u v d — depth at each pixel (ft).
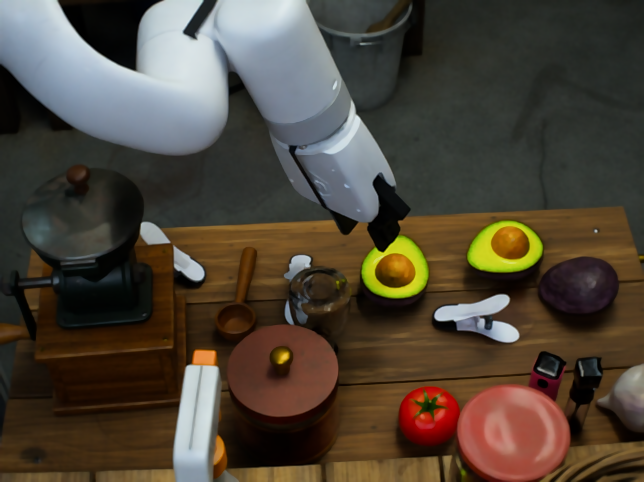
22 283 3.211
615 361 3.494
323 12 8.065
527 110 8.130
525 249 3.650
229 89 2.949
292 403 3.051
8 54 2.558
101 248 2.916
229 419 3.384
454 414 3.220
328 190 3.141
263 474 2.948
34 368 3.525
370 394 3.437
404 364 3.511
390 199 3.125
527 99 8.215
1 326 3.379
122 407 3.387
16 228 7.425
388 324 3.621
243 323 3.620
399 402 3.414
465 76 8.408
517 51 8.612
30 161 7.876
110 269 3.106
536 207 7.453
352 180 3.015
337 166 2.979
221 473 2.462
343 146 2.950
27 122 8.169
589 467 2.122
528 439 2.518
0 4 2.483
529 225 3.907
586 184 7.593
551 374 3.074
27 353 3.566
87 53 2.494
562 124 8.019
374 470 2.949
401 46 7.882
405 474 2.938
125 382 3.335
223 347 3.572
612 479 2.060
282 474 2.947
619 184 7.588
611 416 3.353
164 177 7.726
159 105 2.566
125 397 3.397
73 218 2.973
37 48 2.510
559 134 7.946
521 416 2.563
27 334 3.384
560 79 8.371
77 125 2.619
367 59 7.696
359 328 3.613
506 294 3.695
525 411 2.573
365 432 3.342
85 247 2.915
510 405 2.586
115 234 2.945
